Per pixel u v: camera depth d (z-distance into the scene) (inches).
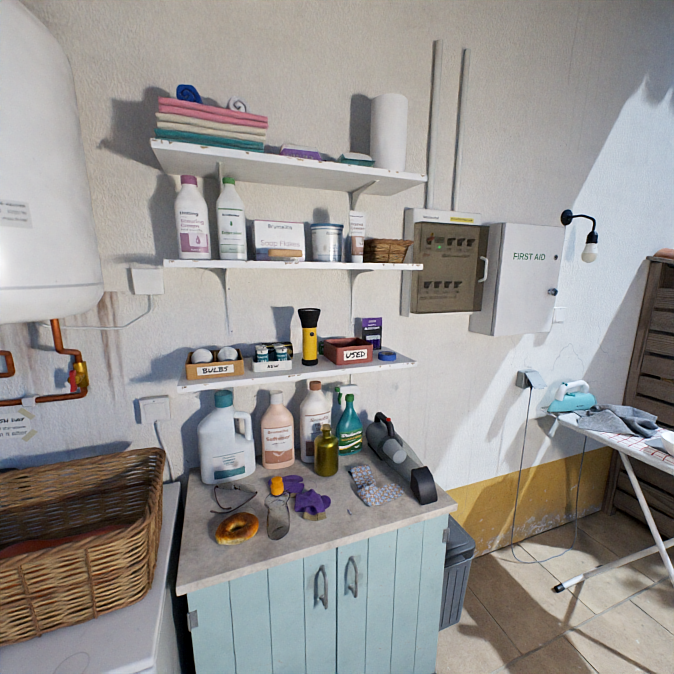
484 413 64.11
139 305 39.57
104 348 39.16
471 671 51.59
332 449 43.24
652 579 67.41
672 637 56.73
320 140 43.20
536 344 65.45
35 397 36.86
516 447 69.54
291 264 35.71
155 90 36.04
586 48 55.47
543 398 69.49
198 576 29.67
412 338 54.59
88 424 40.15
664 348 71.73
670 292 70.15
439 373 58.11
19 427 37.59
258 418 47.78
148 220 38.18
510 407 66.41
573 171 59.87
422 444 60.00
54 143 25.01
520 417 68.09
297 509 37.86
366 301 50.23
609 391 77.48
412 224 47.82
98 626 25.82
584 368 72.40
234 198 36.55
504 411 66.02
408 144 47.62
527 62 51.95
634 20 57.95
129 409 41.45
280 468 45.73
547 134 56.13
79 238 27.44
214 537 33.96
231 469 42.40
